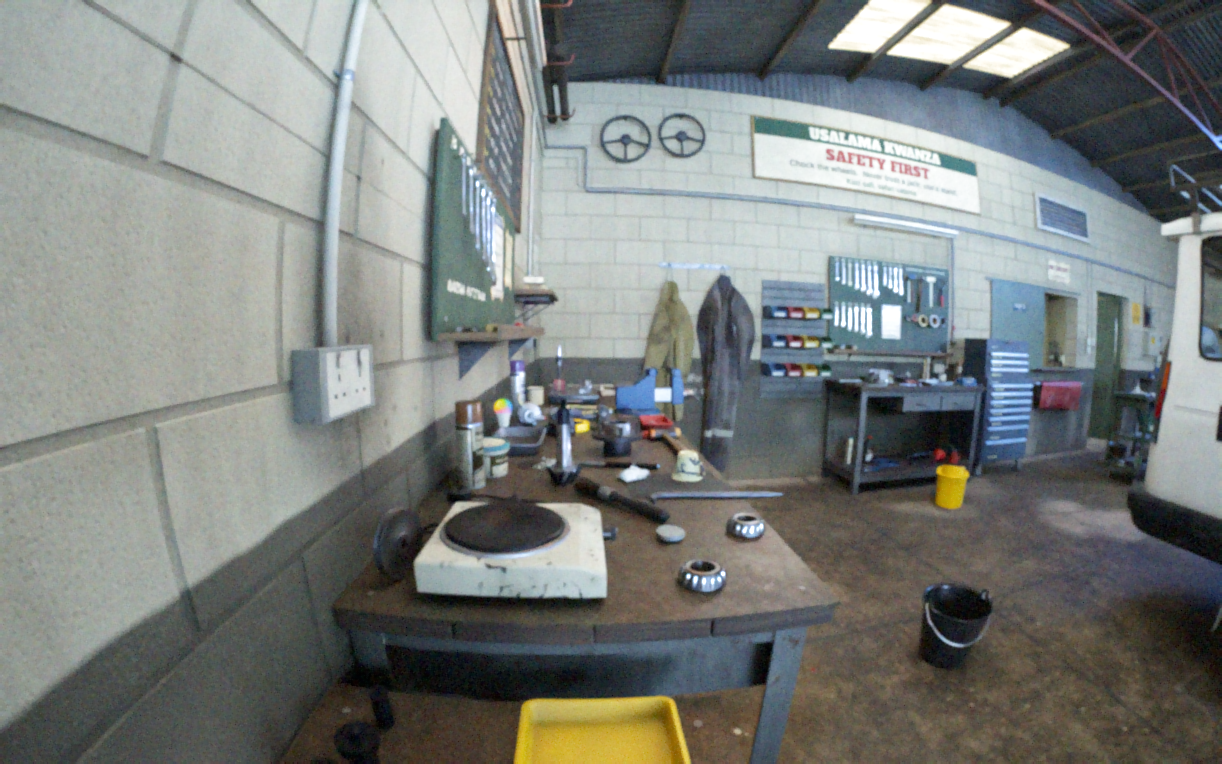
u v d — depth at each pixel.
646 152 3.676
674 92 3.690
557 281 3.806
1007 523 2.679
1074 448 4.384
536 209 3.350
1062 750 0.838
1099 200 4.074
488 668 0.648
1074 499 2.892
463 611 0.575
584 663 0.656
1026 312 4.104
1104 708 0.913
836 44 3.274
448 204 1.014
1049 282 4.119
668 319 3.778
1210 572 1.312
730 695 1.481
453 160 1.024
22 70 0.102
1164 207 3.955
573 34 2.956
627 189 3.761
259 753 0.327
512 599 0.615
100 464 0.217
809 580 0.655
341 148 0.534
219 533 0.349
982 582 2.005
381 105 0.676
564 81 2.843
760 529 0.828
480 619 0.560
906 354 3.932
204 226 0.326
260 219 0.412
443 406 1.155
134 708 0.196
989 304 4.085
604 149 3.654
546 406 2.303
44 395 0.169
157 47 0.215
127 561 0.230
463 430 1.056
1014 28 2.459
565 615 0.581
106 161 0.200
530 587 0.596
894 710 1.277
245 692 0.337
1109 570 1.767
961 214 3.964
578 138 3.688
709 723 0.493
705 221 3.828
